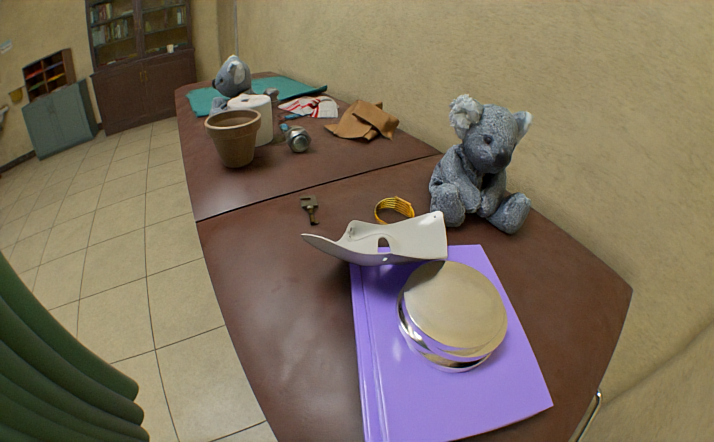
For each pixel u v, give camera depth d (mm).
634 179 325
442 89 668
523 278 341
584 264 361
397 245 340
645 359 313
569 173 449
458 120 387
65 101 1968
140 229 1330
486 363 221
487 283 251
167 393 707
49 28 1536
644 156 296
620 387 365
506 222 400
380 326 257
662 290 289
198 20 2670
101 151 2160
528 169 534
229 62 639
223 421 673
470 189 416
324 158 592
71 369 261
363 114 672
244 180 513
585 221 440
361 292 299
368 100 950
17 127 1835
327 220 424
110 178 1749
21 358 163
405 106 808
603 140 364
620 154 340
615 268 390
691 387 133
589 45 317
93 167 1898
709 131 157
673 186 252
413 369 221
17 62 1435
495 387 201
